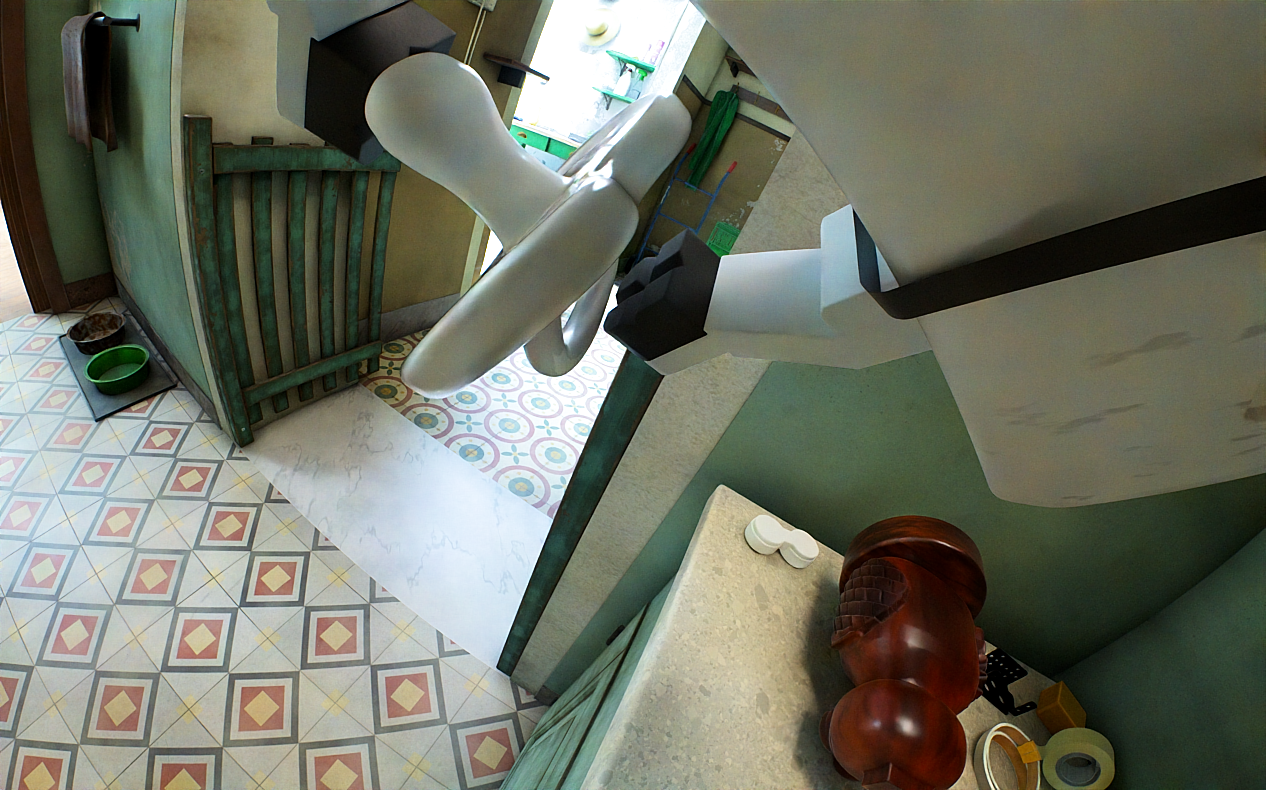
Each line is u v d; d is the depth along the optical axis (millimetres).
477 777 600
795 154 215
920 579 198
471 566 934
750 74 2351
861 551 235
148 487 629
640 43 2462
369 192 975
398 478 1020
